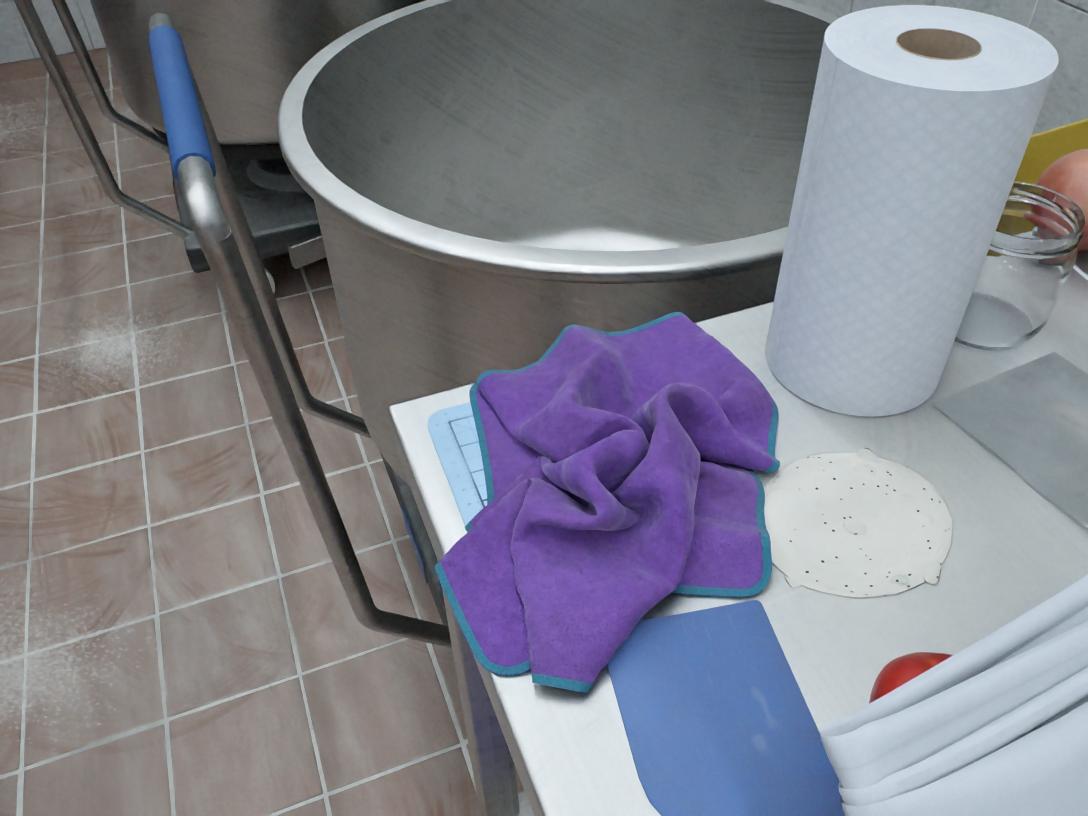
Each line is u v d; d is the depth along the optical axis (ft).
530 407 1.992
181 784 4.266
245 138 5.836
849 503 1.817
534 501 1.682
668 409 1.748
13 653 4.805
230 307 2.444
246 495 5.589
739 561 1.697
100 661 4.758
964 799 1.048
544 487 1.718
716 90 4.206
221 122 5.760
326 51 3.517
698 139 4.412
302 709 4.534
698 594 1.669
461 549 1.710
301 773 4.293
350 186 3.805
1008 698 1.162
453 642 2.632
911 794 1.041
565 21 4.147
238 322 2.476
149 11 5.345
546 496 1.695
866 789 1.044
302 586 5.081
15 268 7.470
